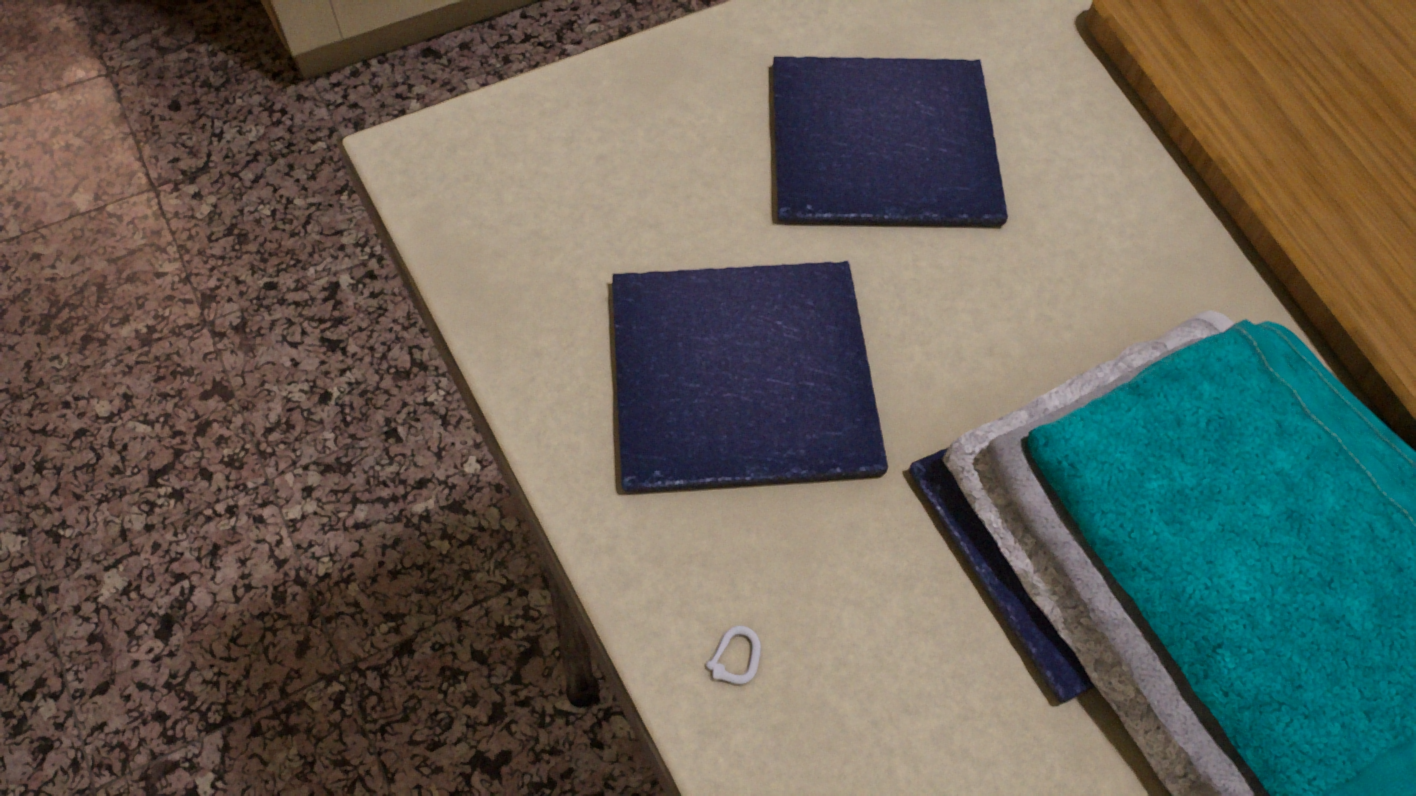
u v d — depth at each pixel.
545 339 0.459
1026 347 0.461
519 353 0.456
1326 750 0.337
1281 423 0.391
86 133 1.558
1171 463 0.380
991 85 0.541
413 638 1.182
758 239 0.489
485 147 0.515
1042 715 0.381
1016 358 0.458
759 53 0.551
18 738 1.122
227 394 1.337
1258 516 0.369
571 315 0.466
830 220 0.490
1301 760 0.338
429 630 1.187
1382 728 0.341
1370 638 0.354
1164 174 0.512
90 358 1.361
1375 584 0.362
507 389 0.446
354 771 1.109
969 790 0.367
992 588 0.398
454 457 1.297
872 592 0.403
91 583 1.209
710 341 0.451
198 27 1.674
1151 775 0.371
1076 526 0.381
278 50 1.651
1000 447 0.391
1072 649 0.386
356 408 1.330
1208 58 0.527
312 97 1.601
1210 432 0.386
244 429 1.312
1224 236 0.493
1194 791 0.357
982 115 0.520
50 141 1.549
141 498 1.263
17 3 1.697
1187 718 0.354
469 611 1.198
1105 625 0.367
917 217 0.488
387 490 1.273
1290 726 0.341
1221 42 0.533
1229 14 0.544
